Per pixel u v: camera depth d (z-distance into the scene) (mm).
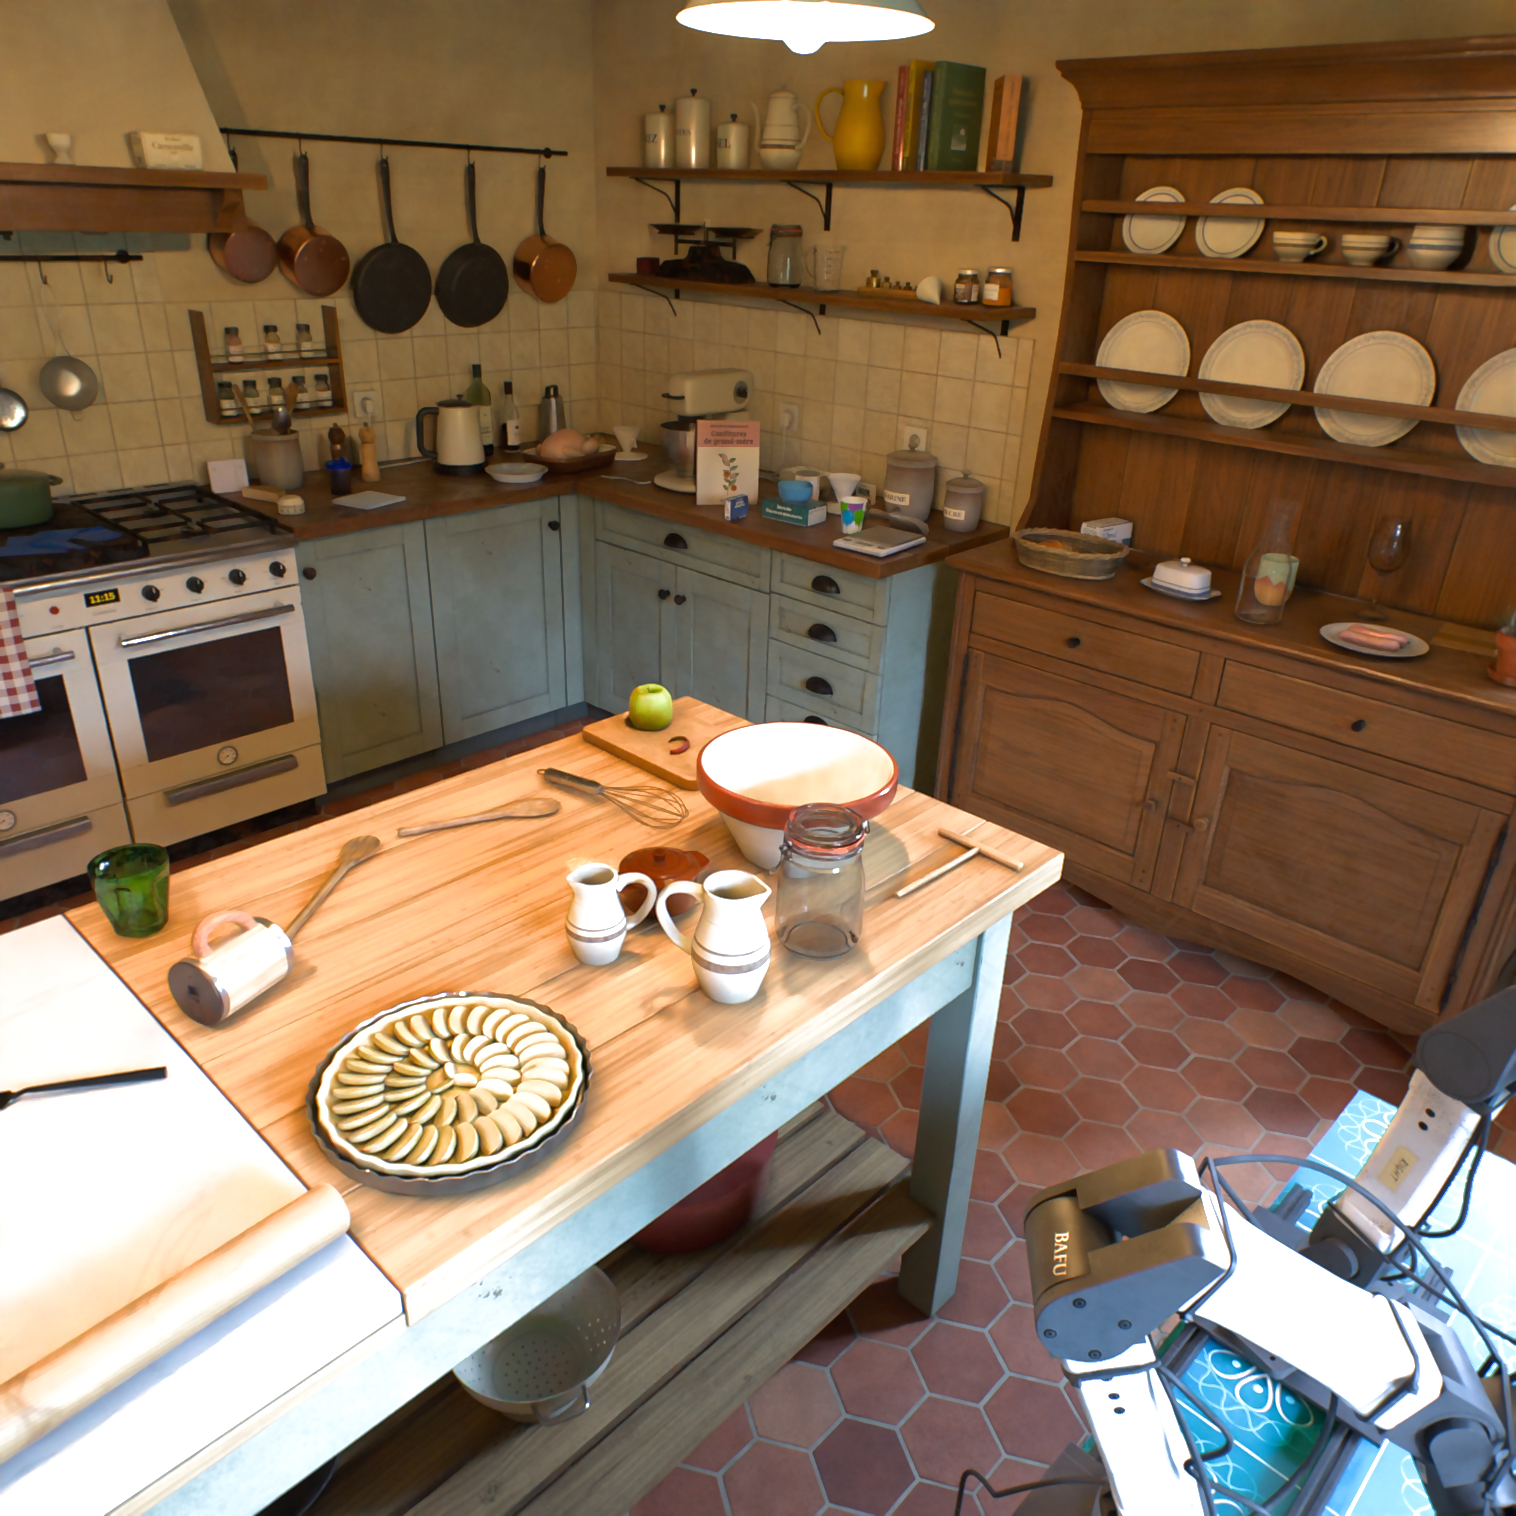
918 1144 1915
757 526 3337
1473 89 2223
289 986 1353
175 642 3023
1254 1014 2833
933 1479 1773
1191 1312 727
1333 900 2623
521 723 4108
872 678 3209
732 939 1307
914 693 3348
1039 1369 1947
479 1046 1234
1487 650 2493
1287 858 2669
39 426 3190
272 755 3324
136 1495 850
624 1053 1266
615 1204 1251
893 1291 2077
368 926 1468
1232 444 2738
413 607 3560
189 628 2978
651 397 4318
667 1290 1783
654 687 1996
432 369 3973
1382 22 2463
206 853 3351
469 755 3988
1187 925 2896
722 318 3963
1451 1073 947
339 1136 1119
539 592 3901
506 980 1377
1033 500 3128
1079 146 2773
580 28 3976
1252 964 3023
